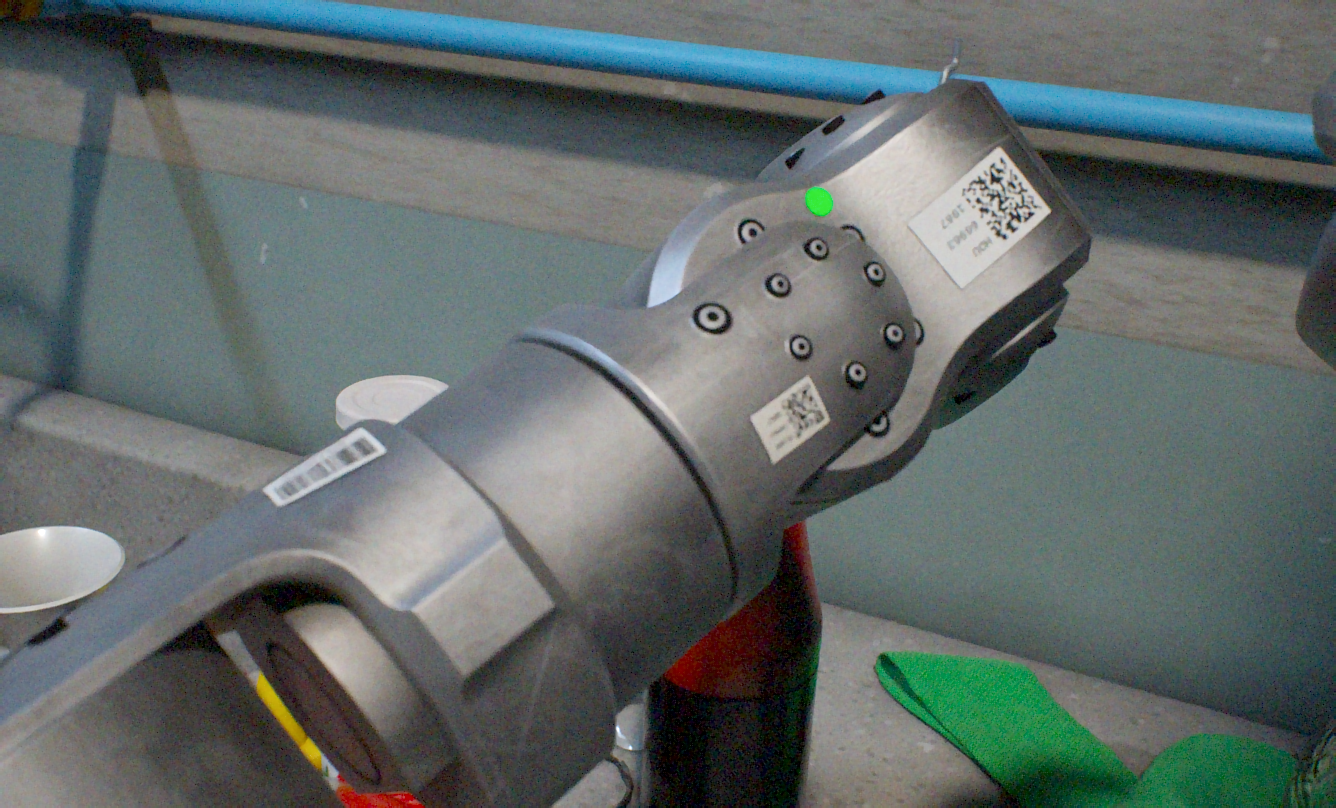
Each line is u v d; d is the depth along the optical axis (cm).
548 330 22.1
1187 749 73.2
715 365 21.4
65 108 101.8
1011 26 70.5
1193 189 69.4
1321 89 19.9
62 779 15.2
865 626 83.8
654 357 21.3
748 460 21.3
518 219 87.8
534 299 89.0
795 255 22.8
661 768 60.6
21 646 17.4
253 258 98.4
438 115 87.7
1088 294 73.6
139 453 101.9
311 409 101.0
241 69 93.3
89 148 102.2
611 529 20.1
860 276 23.0
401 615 18.1
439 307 92.6
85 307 107.9
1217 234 69.7
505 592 18.6
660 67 75.6
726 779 59.2
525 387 21.0
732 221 23.4
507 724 18.7
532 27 79.0
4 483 109.8
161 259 102.4
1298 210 67.6
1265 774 71.2
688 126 80.4
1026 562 80.2
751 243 22.9
